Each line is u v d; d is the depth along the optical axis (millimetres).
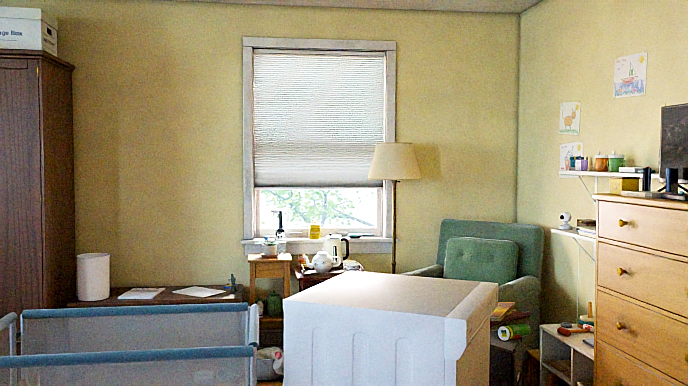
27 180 3596
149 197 4282
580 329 3273
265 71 4370
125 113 4235
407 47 4474
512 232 4095
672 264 2163
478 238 4170
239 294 4017
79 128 4200
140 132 4254
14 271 3611
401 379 1987
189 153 4304
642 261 2328
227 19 4295
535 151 4322
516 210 4641
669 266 2179
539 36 4262
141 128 4253
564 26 3918
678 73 2871
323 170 4459
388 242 4508
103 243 4256
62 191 3928
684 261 2106
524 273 4001
